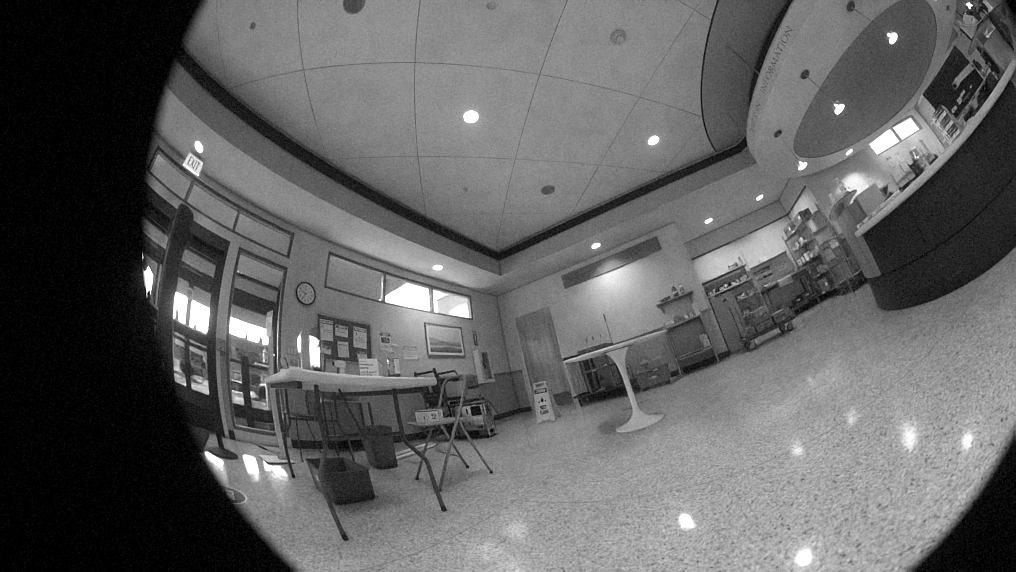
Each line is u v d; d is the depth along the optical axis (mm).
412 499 786
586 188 4612
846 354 1282
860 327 1585
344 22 1229
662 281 5143
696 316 4245
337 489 496
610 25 2294
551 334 5497
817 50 1856
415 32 1693
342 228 2614
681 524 516
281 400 1127
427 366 3556
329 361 2032
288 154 1670
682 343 4596
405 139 2610
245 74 754
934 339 568
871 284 1731
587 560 412
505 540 532
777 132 2928
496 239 5138
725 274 6139
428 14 1611
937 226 831
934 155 784
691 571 281
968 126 478
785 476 538
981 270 486
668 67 2917
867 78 2297
